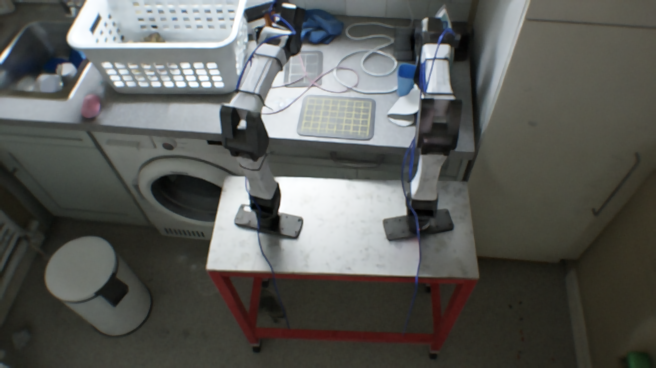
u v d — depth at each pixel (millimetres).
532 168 1565
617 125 1360
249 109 1055
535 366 1949
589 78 1236
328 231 1412
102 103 1610
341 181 1511
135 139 1687
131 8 1693
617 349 1668
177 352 2024
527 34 1151
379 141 1482
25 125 1608
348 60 1692
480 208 1793
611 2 1054
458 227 1407
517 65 1231
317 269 1345
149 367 1991
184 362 2000
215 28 1738
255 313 1899
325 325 2073
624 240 1689
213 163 1779
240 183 1518
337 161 1580
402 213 1439
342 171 1679
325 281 2187
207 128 1532
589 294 1928
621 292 1678
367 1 1772
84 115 1556
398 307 2109
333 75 1652
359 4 1786
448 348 2002
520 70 1243
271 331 1857
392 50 1716
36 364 2007
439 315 1873
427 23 1245
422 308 2103
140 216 2143
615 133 1387
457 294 1431
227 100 1599
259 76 1090
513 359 1968
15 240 2060
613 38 1129
